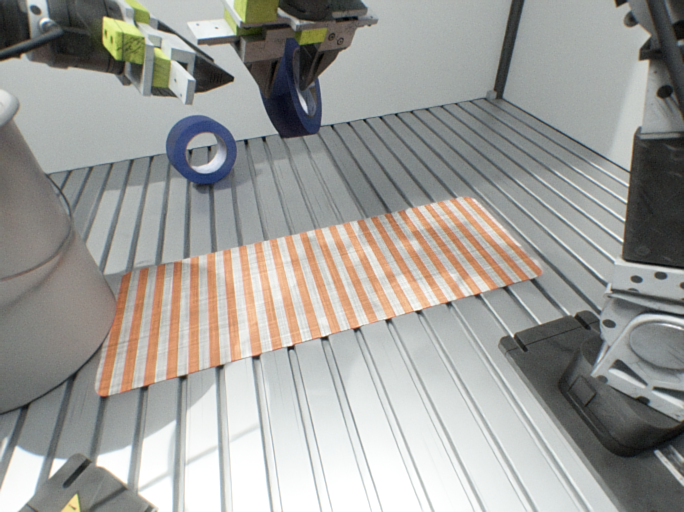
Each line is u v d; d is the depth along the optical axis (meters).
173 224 0.641
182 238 0.611
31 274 0.358
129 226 0.643
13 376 0.379
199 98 0.788
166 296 0.516
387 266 0.537
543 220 0.598
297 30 0.333
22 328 0.364
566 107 0.791
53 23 0.257
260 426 0.380
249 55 0.341
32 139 0.749
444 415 0.378
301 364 0.429
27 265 0.352
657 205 0.219
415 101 0.934
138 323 0.483
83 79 0.709
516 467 0.340
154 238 0.615
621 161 0.700
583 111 0.754
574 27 0.729
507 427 0.366
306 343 0.450
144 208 0.682
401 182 0.702
